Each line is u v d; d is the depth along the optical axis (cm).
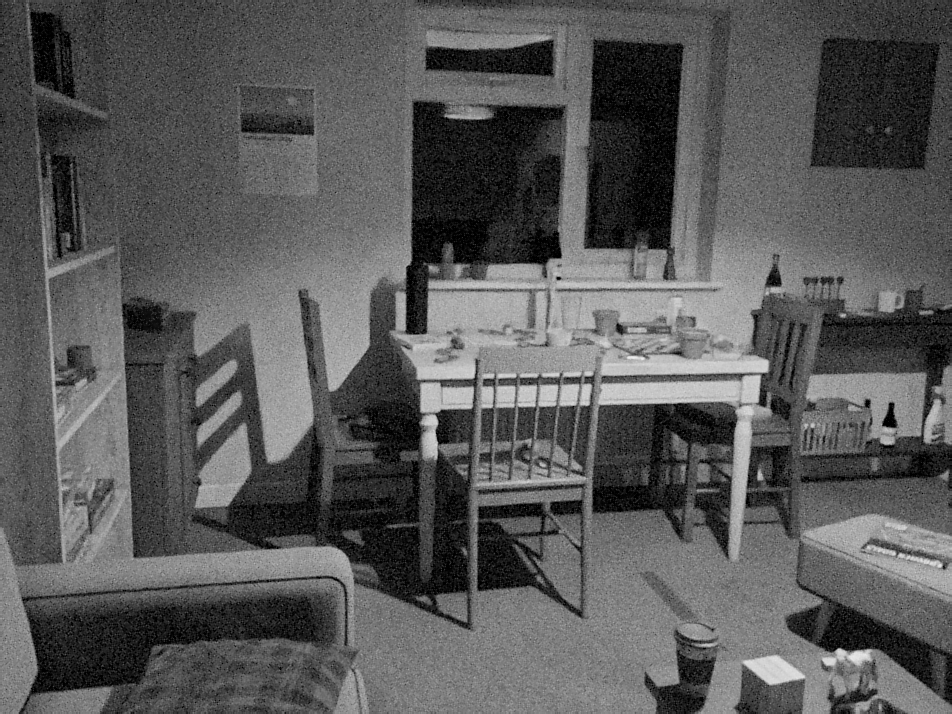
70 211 217.6
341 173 357.7
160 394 266.1
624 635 270.7
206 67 340.3
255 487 372.2
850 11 390.4
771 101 390.4
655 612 286.0
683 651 158.5
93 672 164.3
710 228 399.4
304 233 358.9
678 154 405.5
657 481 379.0
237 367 363.0
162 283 351.1
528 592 297.7
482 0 368.6
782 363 384.7
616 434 393.1
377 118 356.8
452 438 377.9
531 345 327.3
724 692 161.6
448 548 332.3
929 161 411.6
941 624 229.4
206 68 340.4
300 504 374.6
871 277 416.4
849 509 385.2
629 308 394.1
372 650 258.4
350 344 371.0
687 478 339.5
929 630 232.2
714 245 397.1
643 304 395.1
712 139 396.6
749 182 395.1
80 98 239.2
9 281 171.5
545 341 334.2
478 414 260.0
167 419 270.4
